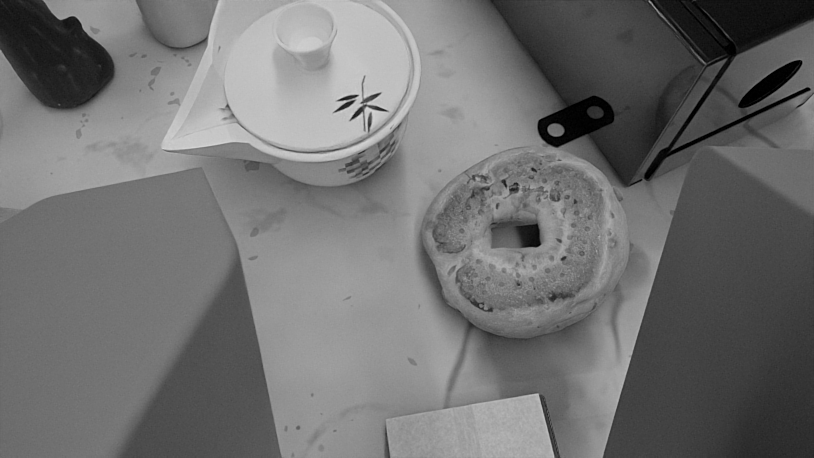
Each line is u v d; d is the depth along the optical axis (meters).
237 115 0.254
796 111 0.311
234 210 0.300
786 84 0.266
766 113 0.285
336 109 0.250
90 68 0.321
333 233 0.293
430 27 0.346
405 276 0.281
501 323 0.245
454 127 0.316
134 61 0.344
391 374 0.262
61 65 0.306
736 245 0.054
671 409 0.067
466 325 0.270
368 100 0.252
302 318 0.275
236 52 0.268
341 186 0.304
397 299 0.277
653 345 0.074
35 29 0.293
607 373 0.259
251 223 0.297
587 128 0.305
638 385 0.080
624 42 0.247
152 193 0.051
